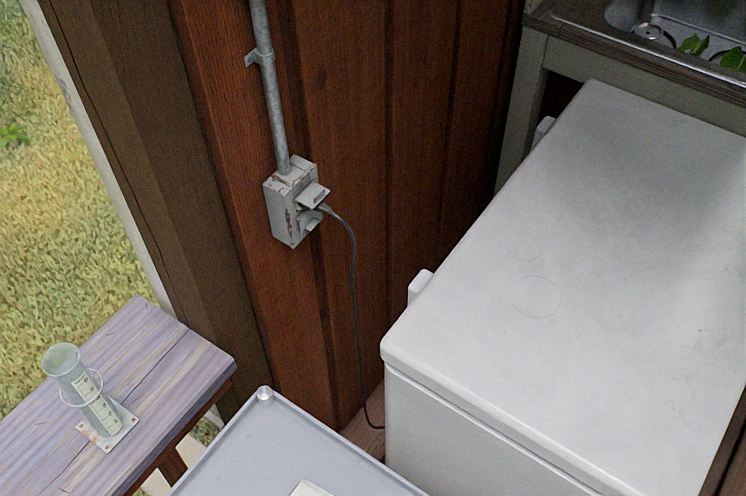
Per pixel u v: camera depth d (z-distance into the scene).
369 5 1.016
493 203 1.253
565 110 1.395
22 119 3.961
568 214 1.233
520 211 1.239
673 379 1.040
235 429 1.143
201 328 1.120
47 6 0.693
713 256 1.173
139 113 0.763
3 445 1.041
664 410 1.012
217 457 1.117
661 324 1.097
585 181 1.278
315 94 1.004
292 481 1.092
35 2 0.724
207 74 0.797
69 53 0.735
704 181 1.273
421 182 1.515
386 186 1.395
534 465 1.052
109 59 0.698
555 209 1.240
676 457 0.970
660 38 1.731
